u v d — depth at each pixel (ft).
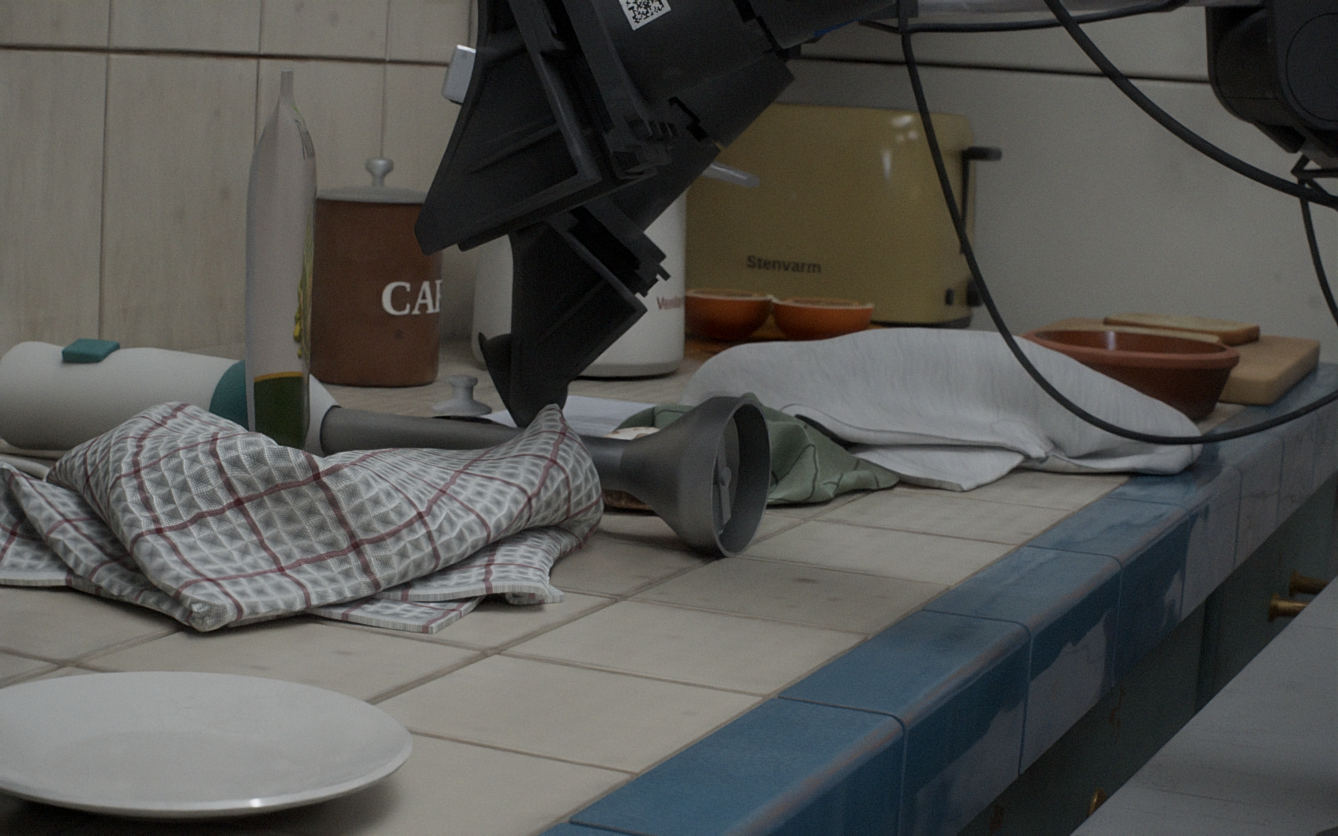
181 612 2.565
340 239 4.584
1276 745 2.747
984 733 2.666
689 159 3.596
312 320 4.656
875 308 5.927
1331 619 3.463
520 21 2.872
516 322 3.569
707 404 3.119
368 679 2.412
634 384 4.874
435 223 2.988
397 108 5.177
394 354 4.616
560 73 3.122
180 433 2.862
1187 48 6.202
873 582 3.023
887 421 3.883
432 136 5.334
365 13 5.008
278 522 2.661
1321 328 6.134
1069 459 3.967
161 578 2.579
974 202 6.174
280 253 3.021
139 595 2.616
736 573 3.038
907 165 5.878
